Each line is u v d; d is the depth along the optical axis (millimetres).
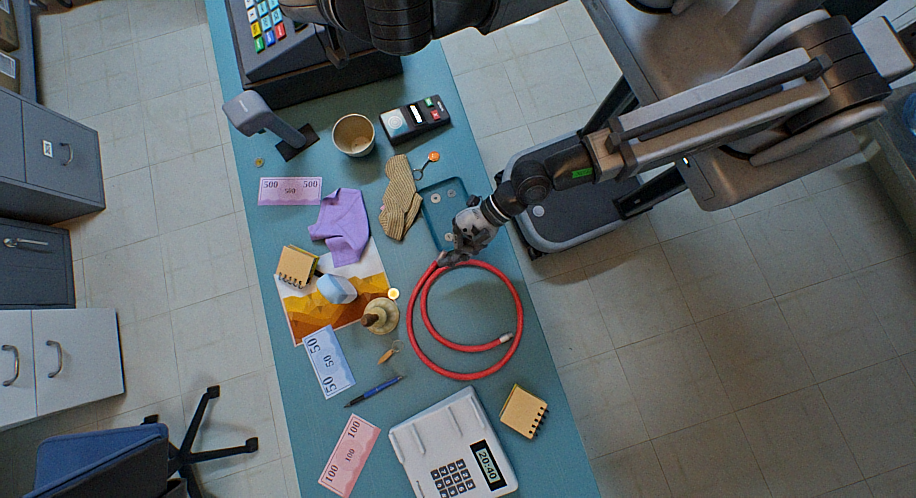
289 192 846
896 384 1537
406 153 859
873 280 1629
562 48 1923
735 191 611
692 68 660
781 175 614
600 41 1925
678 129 509
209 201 1804
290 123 884
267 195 846
